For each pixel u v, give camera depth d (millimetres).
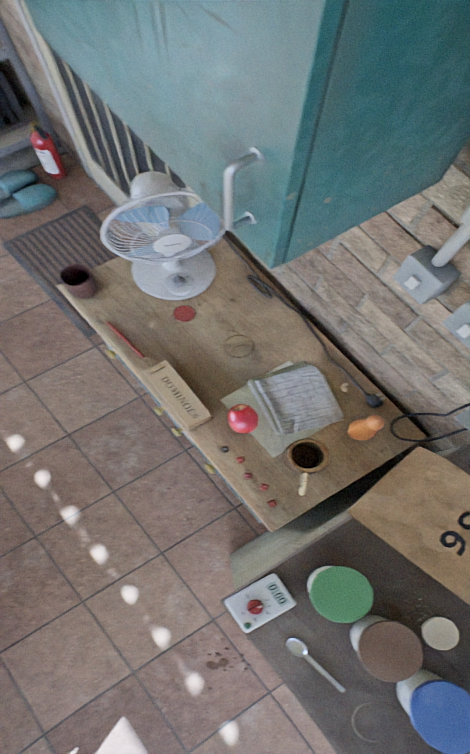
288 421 1278
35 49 1765
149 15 501
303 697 985
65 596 1851
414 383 1198
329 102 418
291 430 1272
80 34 662
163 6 473
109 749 1721
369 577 1050
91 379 2098
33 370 2105
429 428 1302
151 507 1948
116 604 1846
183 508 1949
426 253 821
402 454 1590
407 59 426
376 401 1282
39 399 2069
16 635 1812
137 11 514
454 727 884
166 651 1805
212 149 578
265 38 390
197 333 1366
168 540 1914
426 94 491
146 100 632
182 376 1329
